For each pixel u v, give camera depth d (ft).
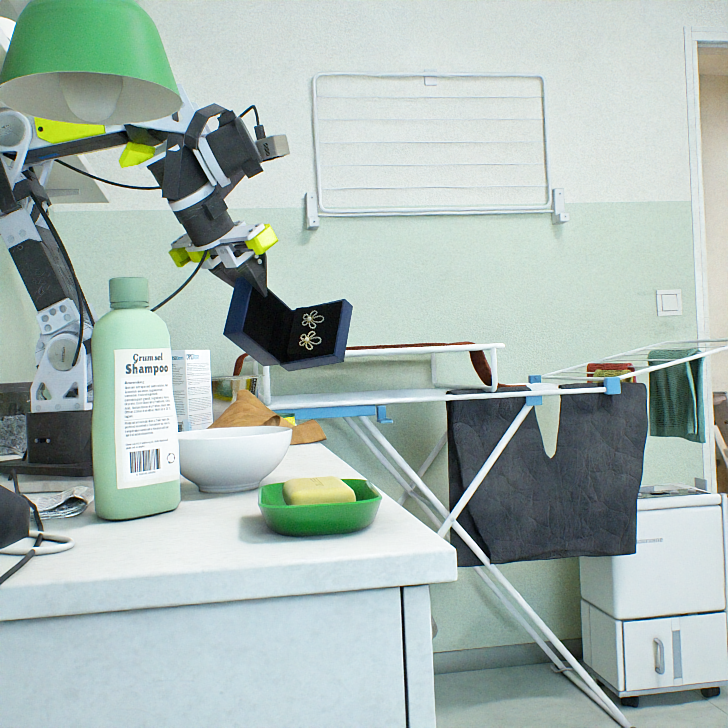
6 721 1.727
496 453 7.001
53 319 3.209
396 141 8.803
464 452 6.993
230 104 8.614
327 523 1.985
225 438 2.642
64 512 2.418
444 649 8.922
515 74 8.973
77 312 3.243
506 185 8.982
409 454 8.876
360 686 1.839
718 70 15.283
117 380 2.307
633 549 7.376
